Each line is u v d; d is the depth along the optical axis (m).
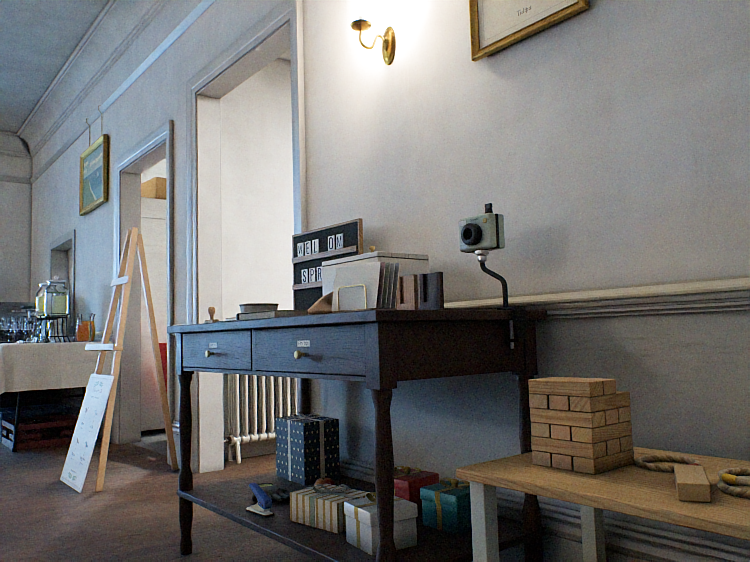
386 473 1.383
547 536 1.728
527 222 1.845
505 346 1.662
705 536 1.432
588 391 1.255
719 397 1.417
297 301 2.590
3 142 7.357
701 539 1.430
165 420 3.683
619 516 1.596
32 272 7.395
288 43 3.148
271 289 4.259
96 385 3.512
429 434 2.139
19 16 4.747
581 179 1.709
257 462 3.849
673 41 1.522
